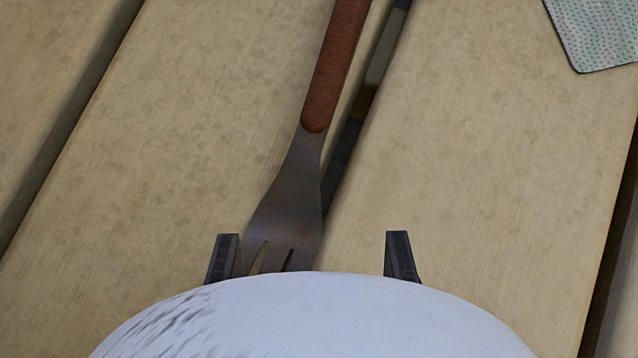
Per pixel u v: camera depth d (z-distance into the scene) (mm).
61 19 188
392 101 175
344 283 66
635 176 177
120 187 169
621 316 156
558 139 169
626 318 154
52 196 169
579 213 162
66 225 166
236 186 168
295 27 184
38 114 178
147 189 169
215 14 186
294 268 154
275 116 175
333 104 160
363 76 197
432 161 168
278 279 67
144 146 173
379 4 186
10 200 175
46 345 156
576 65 175
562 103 172
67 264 163
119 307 159
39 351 156
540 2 183
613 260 171
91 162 172
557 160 167
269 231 161
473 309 69
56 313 159
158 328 63
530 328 153
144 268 162
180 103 177
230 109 176
